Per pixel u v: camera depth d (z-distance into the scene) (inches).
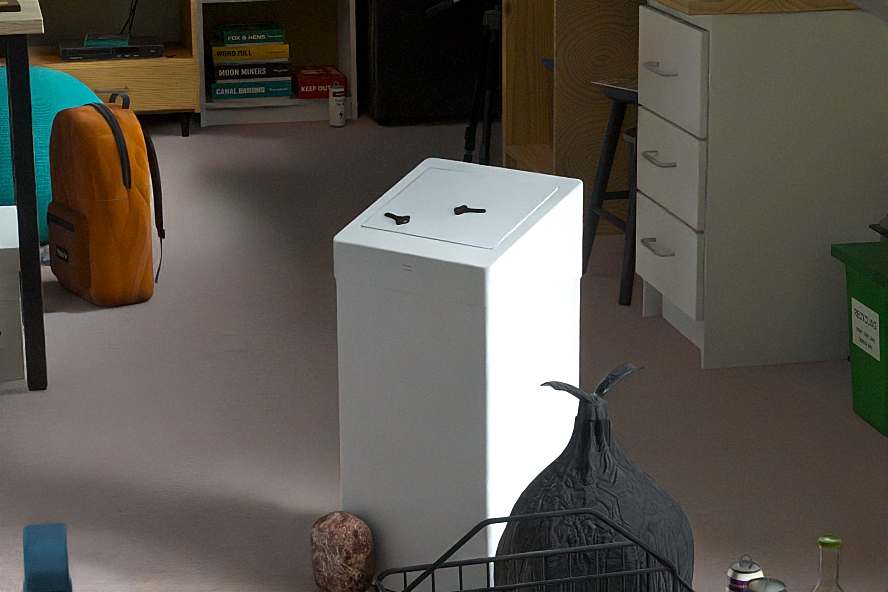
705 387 172.92
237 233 225.43
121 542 141.64
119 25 289.63
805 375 175.86
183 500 149.09
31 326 172.14
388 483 131.67
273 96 284.41
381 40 277.42
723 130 172.92
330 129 281.21
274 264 212.68
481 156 245.67
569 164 220.84
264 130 280.91
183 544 141.18
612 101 202.40
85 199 195.28
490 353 124.78
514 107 240.21
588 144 220.73
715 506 147.08
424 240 127.56
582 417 117.75
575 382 131.95
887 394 159.31
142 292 198.20
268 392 172.72
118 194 194.69
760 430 162.50
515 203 128.65
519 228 126.15
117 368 179.22
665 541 116.70
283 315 194.68
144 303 199.08
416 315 127.48
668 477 152.76
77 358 182.10
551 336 129.21
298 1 292.55
